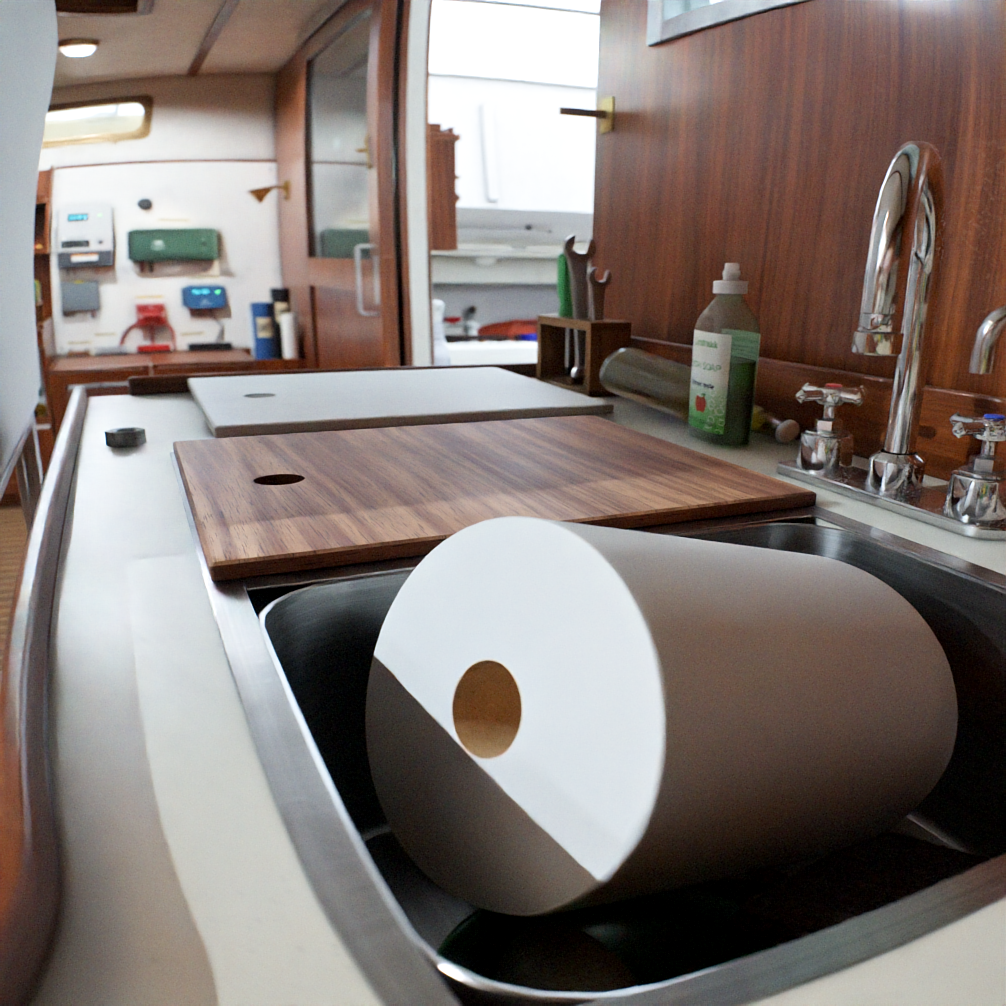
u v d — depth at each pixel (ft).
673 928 1.319
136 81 10.883
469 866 1.178
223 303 12.112
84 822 0.820
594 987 1.079
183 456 2.286
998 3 2.086
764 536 1.955
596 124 4.113
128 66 9.911
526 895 1.086
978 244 2.375
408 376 3.715
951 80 2.337
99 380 10.337
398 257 7.236
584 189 11.171
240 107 11.701
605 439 2.612
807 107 2.873
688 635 1.083
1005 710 1.575
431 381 3.583
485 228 11.294
